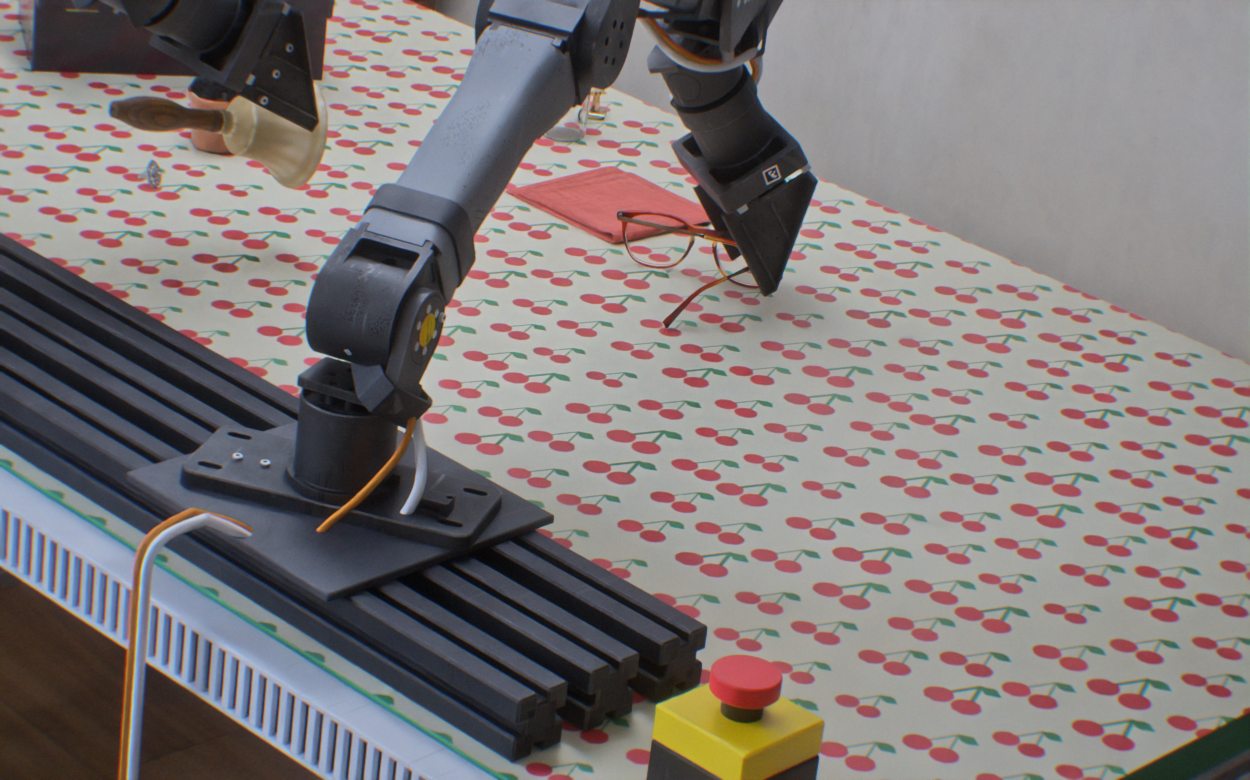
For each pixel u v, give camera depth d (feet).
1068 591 6.959
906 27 10.997
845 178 11.339
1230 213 10.178
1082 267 10.651
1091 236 10.598
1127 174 10.441
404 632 6.182
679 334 7.978
